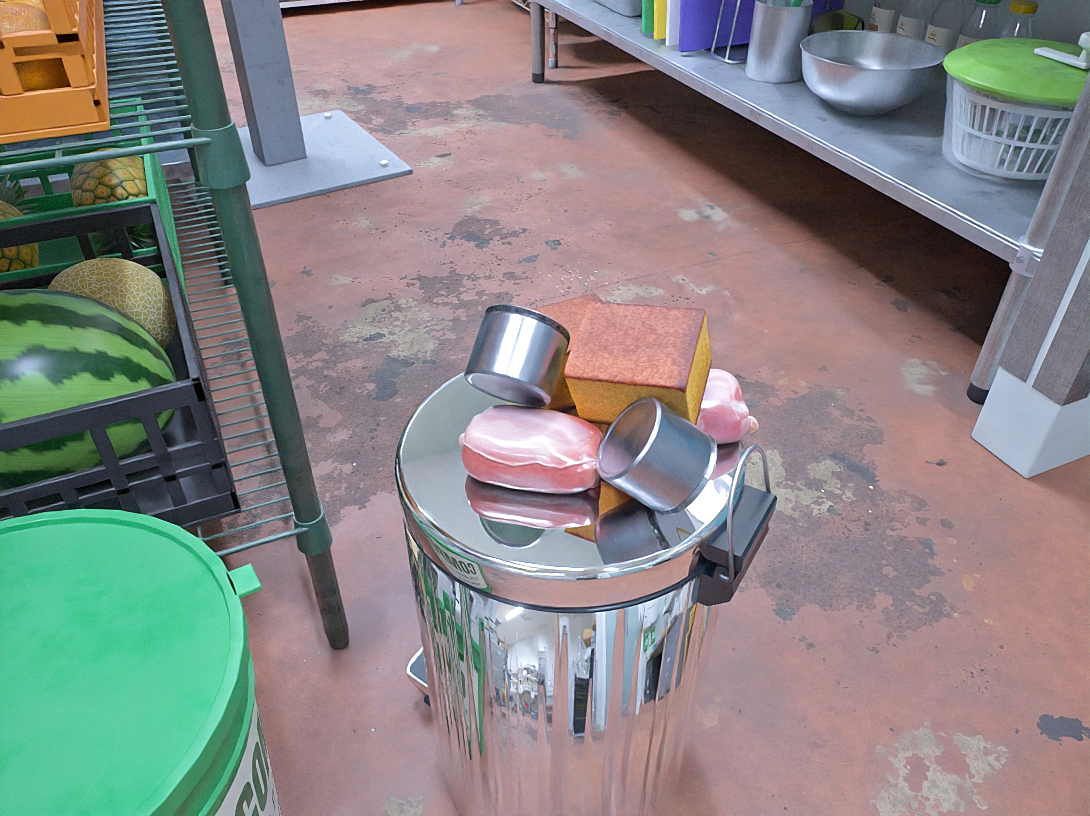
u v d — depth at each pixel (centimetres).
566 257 165.2
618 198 186.6
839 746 84.7
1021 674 91.2
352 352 139.4
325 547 83.1
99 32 71.4
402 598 99.3
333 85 248.1
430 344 141.2
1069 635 95.2
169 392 71.8
